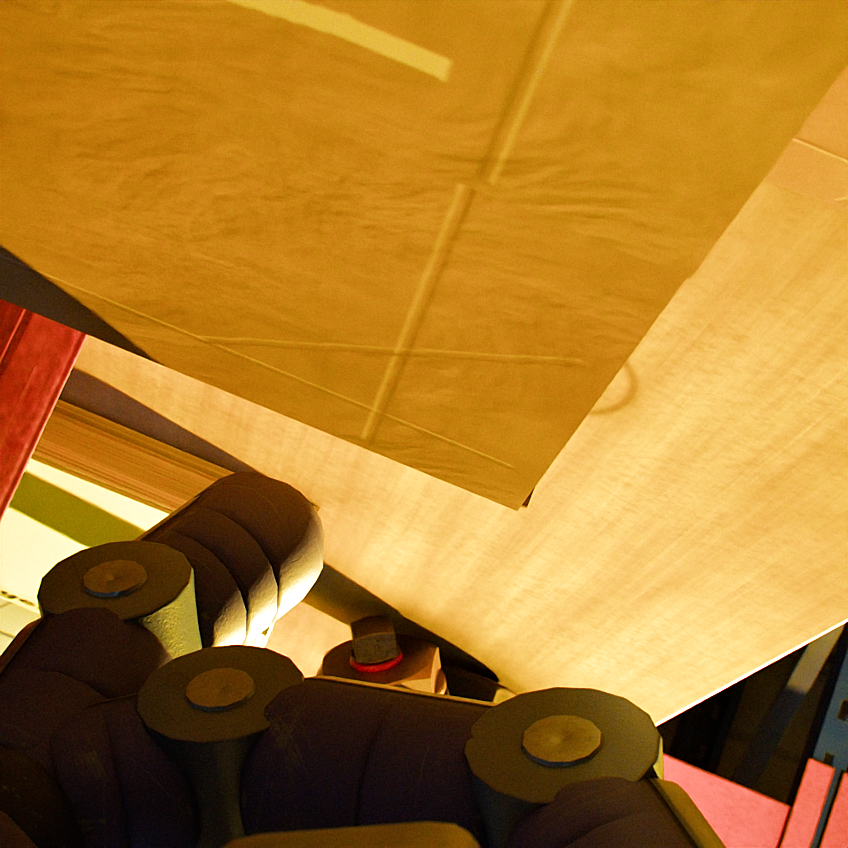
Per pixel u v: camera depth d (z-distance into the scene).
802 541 0.424
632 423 0.399
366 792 0.235
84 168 0.225
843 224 0.297
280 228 0.220
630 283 0.201
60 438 0.530
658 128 0.169
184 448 0.531
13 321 0.333
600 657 0.567
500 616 0.567
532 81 0.169
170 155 0.214
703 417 0.383
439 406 0.253
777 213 0.302
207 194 0.219
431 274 0.217
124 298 0.260
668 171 0.175
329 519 0.541
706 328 0.347
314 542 0.291
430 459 0.273
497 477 0.269
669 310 0.346
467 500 0.482
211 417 0.498
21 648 0.260
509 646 0.594
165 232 0.234
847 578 0.434
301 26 0.175
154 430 0.526
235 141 0.205
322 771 0.237
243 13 0.177
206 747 0.240
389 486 0.495
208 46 0.185
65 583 0.272
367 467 0.488
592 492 0.445
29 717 0.246
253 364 0.264
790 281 0.320
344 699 0.244
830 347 0.336
